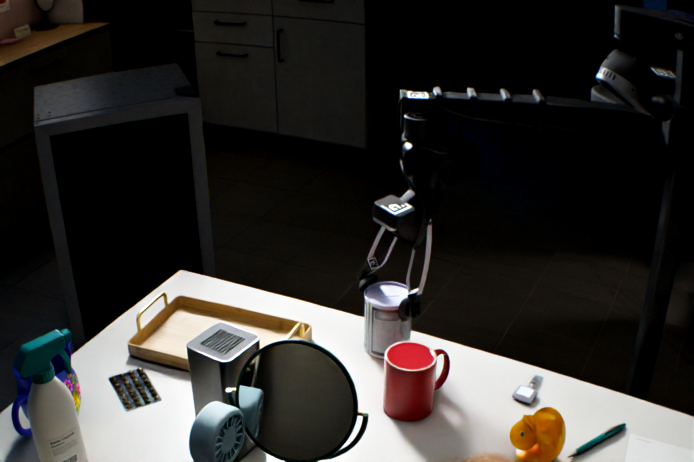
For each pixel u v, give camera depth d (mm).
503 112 1270
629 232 3496
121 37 3898
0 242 3553
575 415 1352
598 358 2775
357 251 3367
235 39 3923
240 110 4171
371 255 1437
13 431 1371
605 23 4683
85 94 2467
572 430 1324
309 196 3783
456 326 2937
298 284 3182
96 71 3610
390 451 1302
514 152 4190
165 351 1519
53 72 3381
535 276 3196
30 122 3379
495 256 3319
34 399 1182
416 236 1342
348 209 3666
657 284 1398
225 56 4012
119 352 1530
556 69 5054
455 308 3026
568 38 4868
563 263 3274
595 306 3025
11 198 3445
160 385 1449
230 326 1241
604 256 3322
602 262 3283
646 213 3655
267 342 1528
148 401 1411
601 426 1329
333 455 1152
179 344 1534
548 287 3131
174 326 1580
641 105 1129
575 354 2794
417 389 1313
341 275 3224
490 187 3837
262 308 1623
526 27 4974
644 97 1112
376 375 1449
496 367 1457
